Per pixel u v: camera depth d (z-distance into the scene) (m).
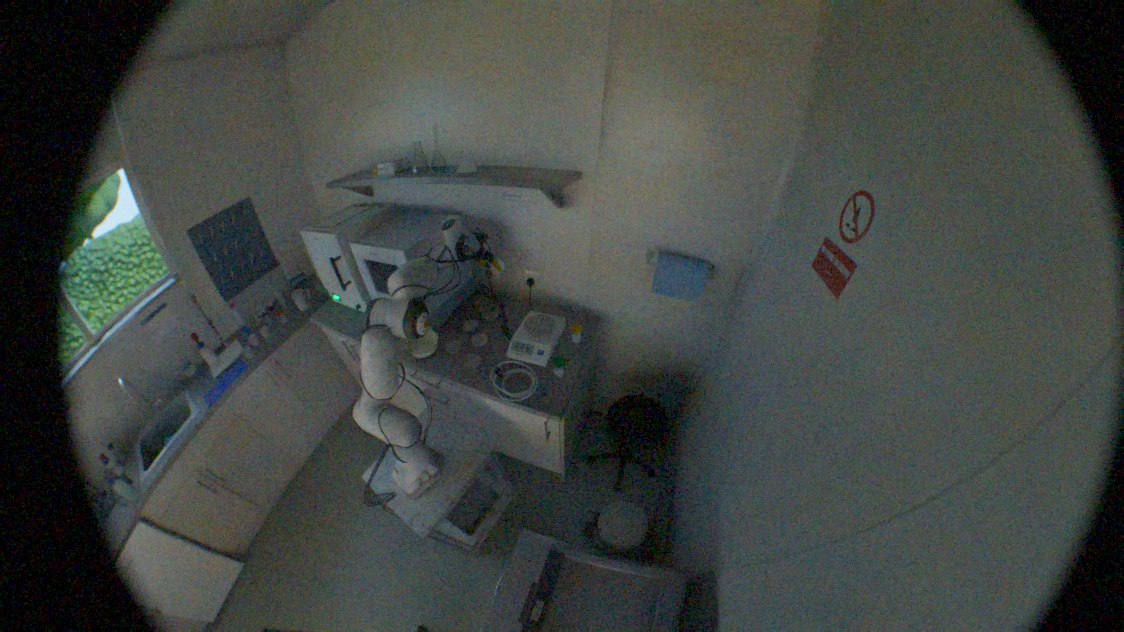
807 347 0.617
